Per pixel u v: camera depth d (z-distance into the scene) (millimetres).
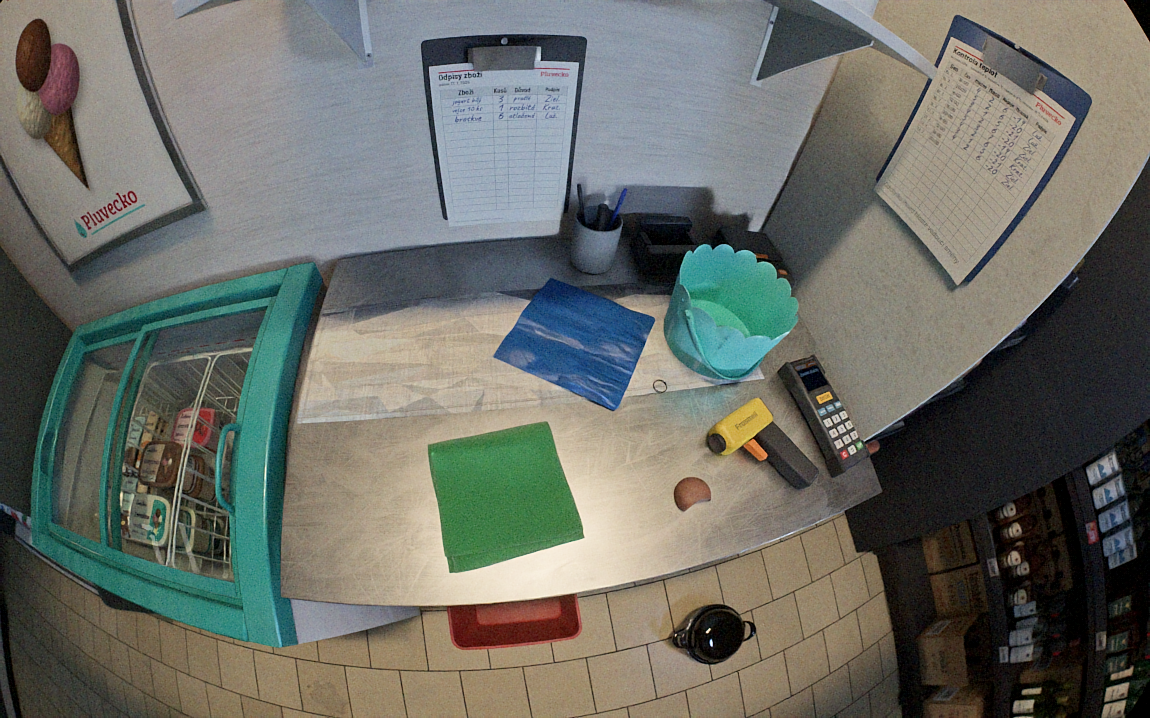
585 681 903
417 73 390
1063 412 351
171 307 510
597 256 604
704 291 603
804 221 596
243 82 302
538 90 444
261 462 400
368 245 629
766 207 686
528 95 449
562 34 377
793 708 794
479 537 379
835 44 268
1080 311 287
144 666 498
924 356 376
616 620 1030
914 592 899
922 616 828
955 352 320
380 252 650
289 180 469
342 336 526
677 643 925
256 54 277
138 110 228
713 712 824
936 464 817
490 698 845
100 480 317
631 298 609
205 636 724
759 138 541
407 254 640
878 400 470
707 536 406
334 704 732
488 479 422
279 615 325
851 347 526
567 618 933
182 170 354
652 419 493
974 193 242
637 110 492
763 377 545
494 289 603
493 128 486
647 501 429
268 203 489
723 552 394
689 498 414
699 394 520
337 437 437
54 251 274
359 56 327
